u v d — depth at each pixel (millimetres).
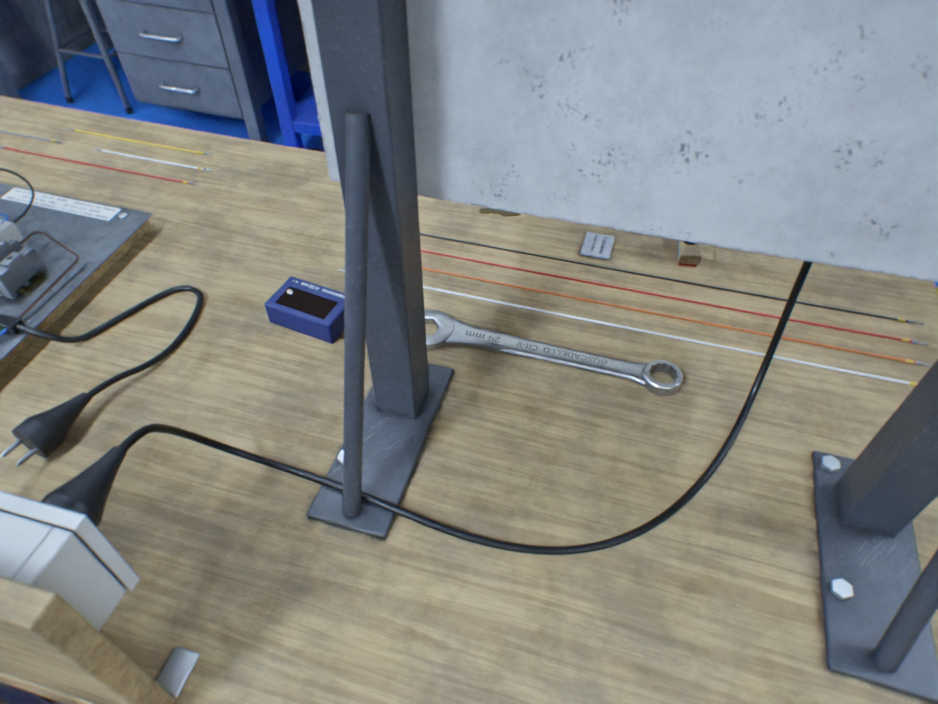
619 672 469
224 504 559
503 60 385
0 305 691
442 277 749
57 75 2955
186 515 553
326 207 840
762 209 405
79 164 907
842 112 354
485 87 400
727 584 511
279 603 503
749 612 497
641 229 440
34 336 684
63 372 659
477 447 595
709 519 547
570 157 417
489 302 721
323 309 675
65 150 930
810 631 488
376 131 397
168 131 964
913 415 458
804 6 325
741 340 681
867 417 615
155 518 552
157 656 479
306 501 560
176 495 566
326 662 475
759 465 581
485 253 777
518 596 505
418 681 466
